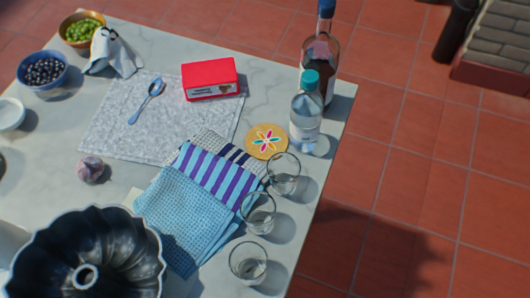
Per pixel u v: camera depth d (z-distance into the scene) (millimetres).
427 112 1869
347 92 978
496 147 1767
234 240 801
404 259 1534
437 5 2223
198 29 2177
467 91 1923
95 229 784
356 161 1750
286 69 1019
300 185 857
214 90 952
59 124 952
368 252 1551
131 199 851
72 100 987
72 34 1067
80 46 1029
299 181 862
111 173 883
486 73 1857
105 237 799
